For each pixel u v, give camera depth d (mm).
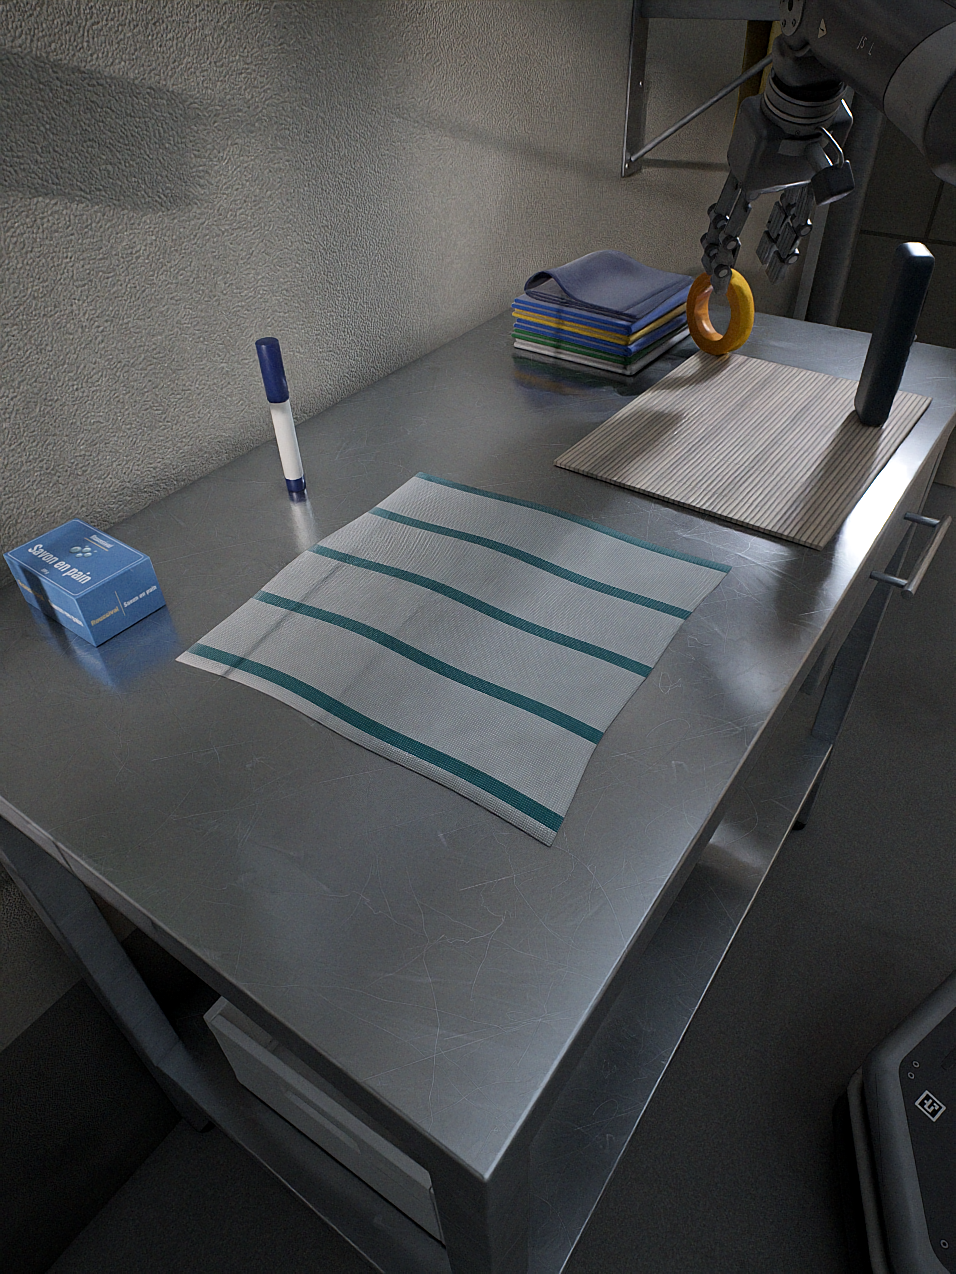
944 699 1729
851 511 710
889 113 545
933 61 497
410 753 516
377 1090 368
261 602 636
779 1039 1218
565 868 452
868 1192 919
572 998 397
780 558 662
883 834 1482
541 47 971
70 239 612
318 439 838
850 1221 963
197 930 430
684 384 900
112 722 545
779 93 673
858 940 1331
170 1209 1078
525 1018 391
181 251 689
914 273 717
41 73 558
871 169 1865
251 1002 407
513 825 474
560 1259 829
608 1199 1073
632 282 984
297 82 721
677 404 864
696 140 1379
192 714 549
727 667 568
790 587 633
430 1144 357
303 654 589
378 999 399
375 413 879
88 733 538
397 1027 389
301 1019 393
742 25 1367
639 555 669
